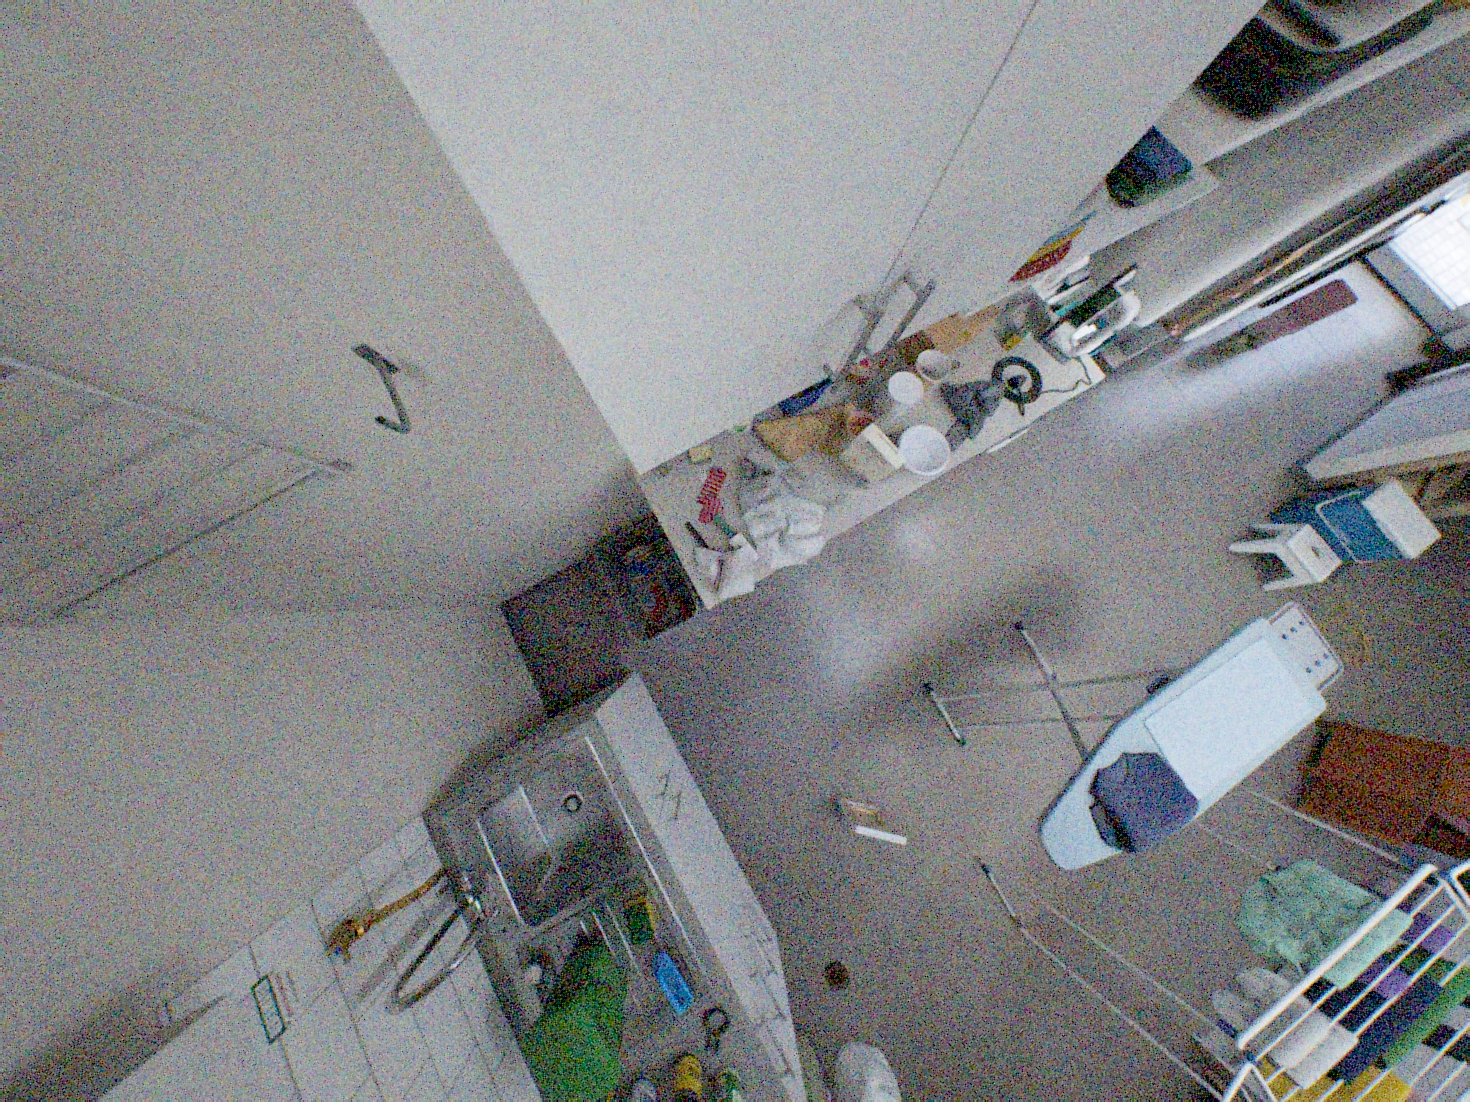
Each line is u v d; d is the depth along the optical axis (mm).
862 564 1990
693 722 1851
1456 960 1346
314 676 901
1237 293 1111
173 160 261
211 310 349
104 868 493
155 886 526
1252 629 1087
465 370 572
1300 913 1012
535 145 154
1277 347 2236
